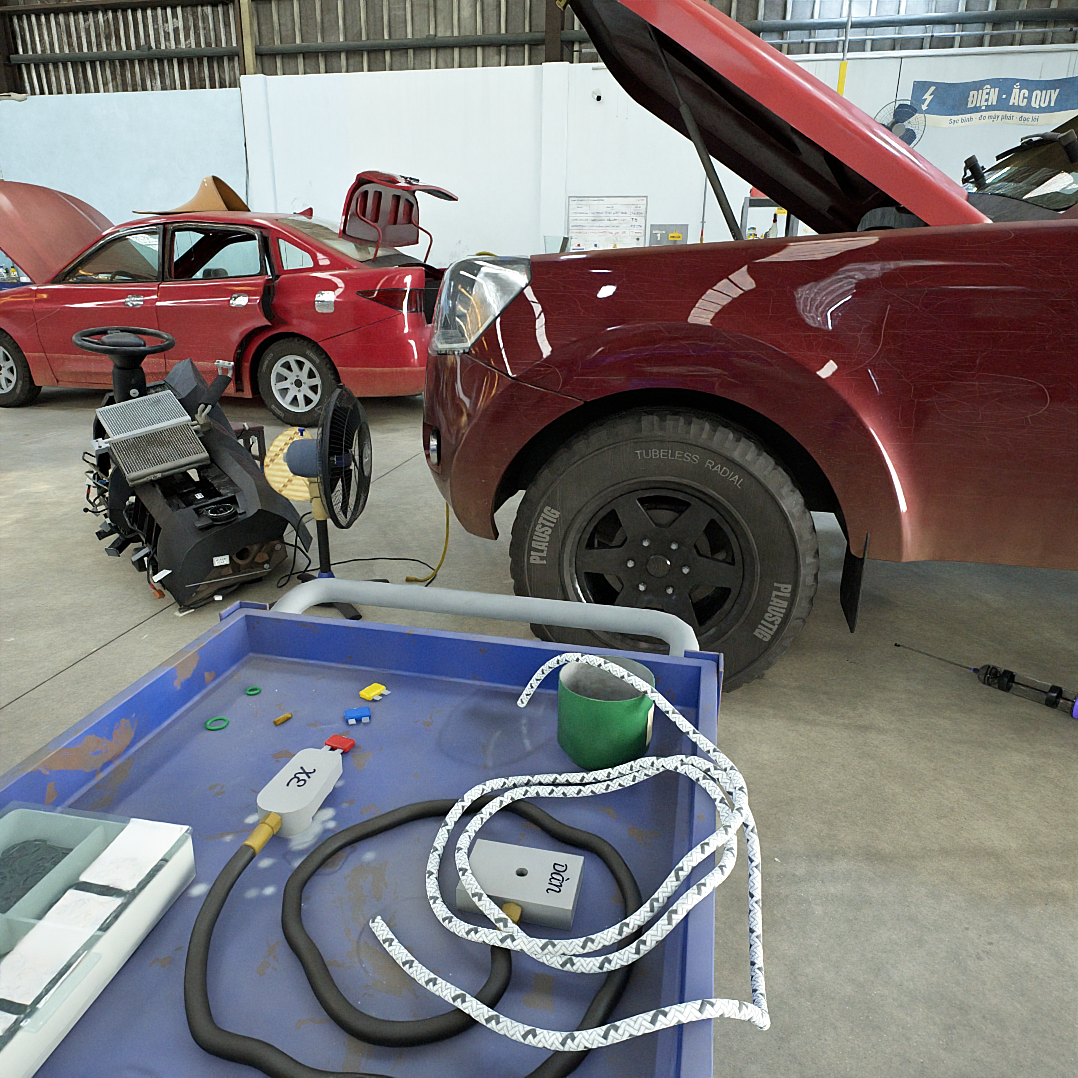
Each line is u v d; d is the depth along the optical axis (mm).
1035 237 1618
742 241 1780
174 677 600
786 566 1889
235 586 2717
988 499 1789
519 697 635
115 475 2905
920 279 1676
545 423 1910
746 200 5785
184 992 366
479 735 583
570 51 7682
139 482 2814
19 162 9360
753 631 1965
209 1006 361
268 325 5432
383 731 586
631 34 2682
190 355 5584
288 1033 356
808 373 1743
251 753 558
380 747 567
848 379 1746
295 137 8556
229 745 567
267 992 375
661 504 2155
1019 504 1777
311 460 2522
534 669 641
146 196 9147
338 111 8370
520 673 645
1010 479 1762
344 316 5252
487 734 584
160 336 3317
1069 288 1605
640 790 524
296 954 390
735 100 2762
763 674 2288
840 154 1698
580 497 1955
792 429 1802
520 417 1912
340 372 5391
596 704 517
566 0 2300
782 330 1747
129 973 384
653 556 2006
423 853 465
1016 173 2841
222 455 2971
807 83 1897
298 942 392
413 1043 346
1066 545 1786
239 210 6157
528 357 1871
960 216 1683
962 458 1768
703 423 1852
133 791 516
